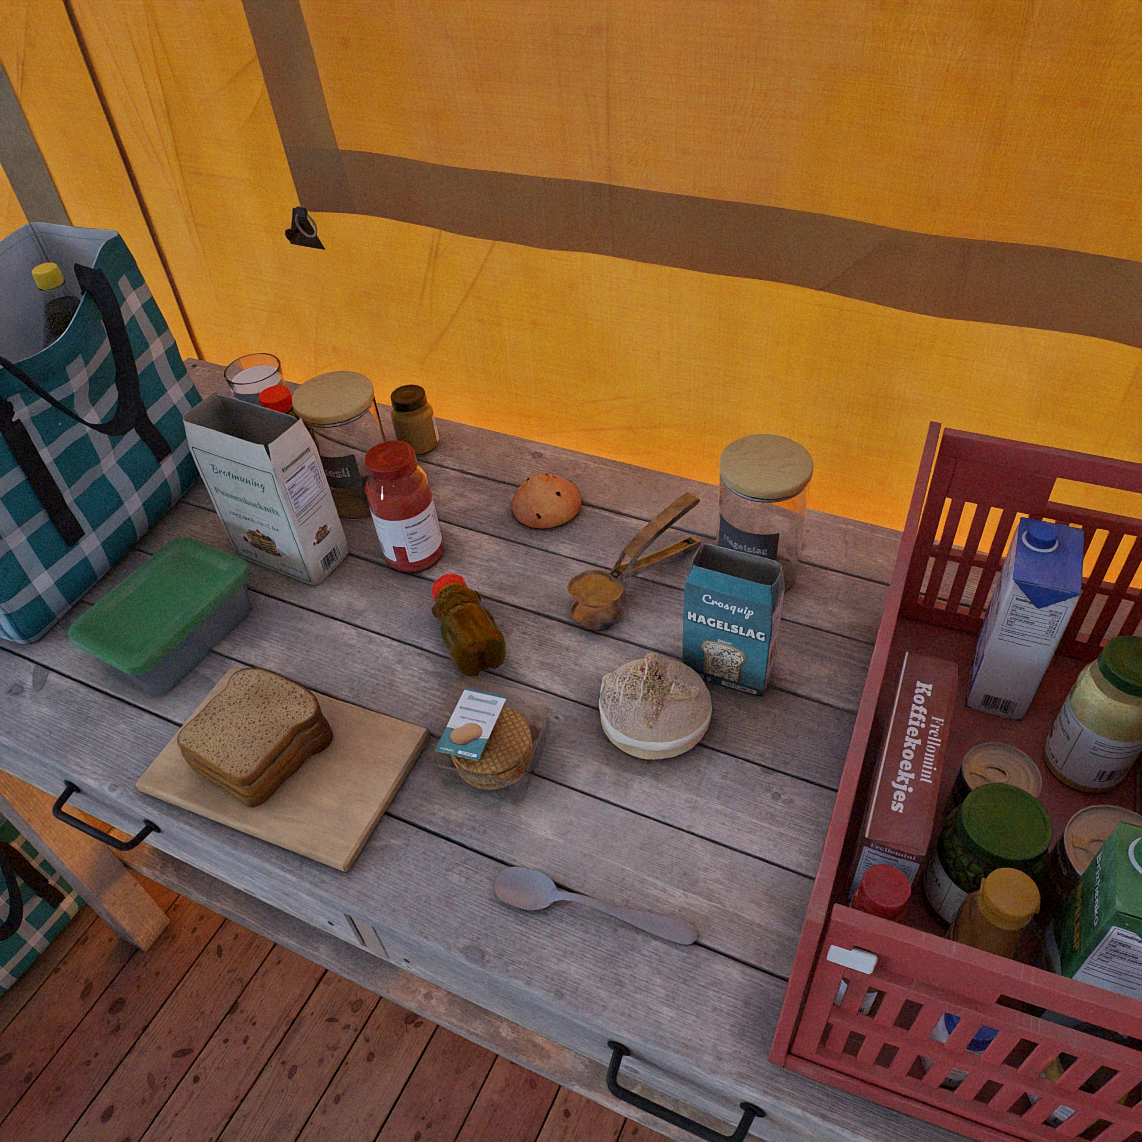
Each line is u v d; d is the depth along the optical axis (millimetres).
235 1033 1633
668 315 1185
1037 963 751
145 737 1030
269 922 1535
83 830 1070
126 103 1334
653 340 1219
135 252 1544
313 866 910
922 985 595
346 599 1162
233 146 1304
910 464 1187
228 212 1393
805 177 985
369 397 1167
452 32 1039
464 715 958
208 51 1214
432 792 961
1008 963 541
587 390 1324
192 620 1054
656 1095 1319
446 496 1289
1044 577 843
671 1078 875
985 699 959
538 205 1136
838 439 1201
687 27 932
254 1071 1586
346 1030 1627
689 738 950
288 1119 1530
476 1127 1508
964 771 838
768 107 954
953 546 1164
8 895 1622
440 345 1387
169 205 1437
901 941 555
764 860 891
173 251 1502
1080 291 943
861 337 1092
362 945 1038
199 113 1290
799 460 1028
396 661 1088
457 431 1392
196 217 1429
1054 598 839
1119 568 1153
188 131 1321
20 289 1195
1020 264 949
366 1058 1592
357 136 1195
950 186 921
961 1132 706
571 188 1109
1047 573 846
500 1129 1504
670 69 966
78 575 1154
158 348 1207
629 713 951
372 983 1455
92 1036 1641
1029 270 949
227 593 1090
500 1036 1389
